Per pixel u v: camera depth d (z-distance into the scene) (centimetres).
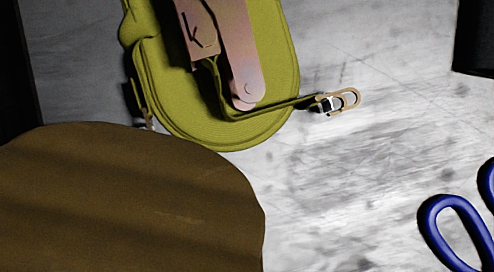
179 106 32.4
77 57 33.0
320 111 33.9
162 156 18.3
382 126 34.1
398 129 34.1
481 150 34.4
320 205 33.4
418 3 34.9
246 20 28.4
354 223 33.4
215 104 32.6
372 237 33.4
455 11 35.1
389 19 34.7
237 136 32.5
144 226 15.6
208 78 33.5
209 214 16.4
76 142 18.1
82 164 17.3
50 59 32.9
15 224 14.6
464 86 34.7
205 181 17.8
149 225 15.7
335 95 33.7
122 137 18.7
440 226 33.8
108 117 32.8
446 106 34.5
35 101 32.9
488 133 34.6
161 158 18.2
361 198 33.6
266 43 33.2
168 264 14.5
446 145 34.3
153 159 18.1
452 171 34.2
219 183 17.9
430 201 33.6
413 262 33.5
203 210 16.5
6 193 15.7
